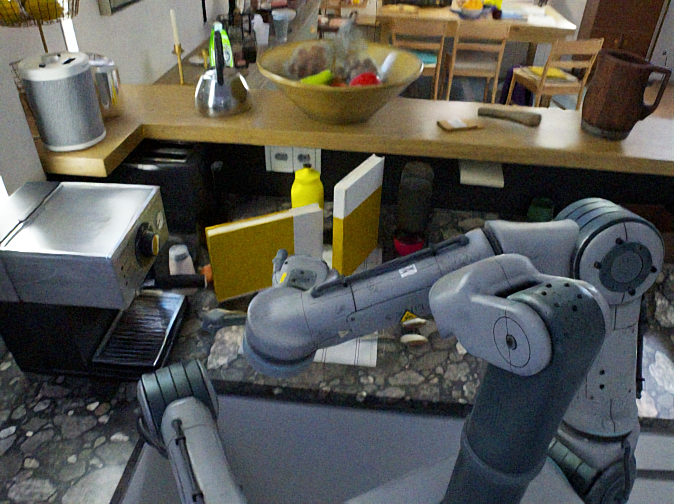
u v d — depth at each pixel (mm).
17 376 901
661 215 1272
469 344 346
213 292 1101
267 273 1087
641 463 967
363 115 1136
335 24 3829
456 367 949
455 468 420
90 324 881
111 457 782
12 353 871
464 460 395
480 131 1162
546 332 287
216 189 1290
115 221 799
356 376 927
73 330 826
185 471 545
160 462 949
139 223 809
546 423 327
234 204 1391
